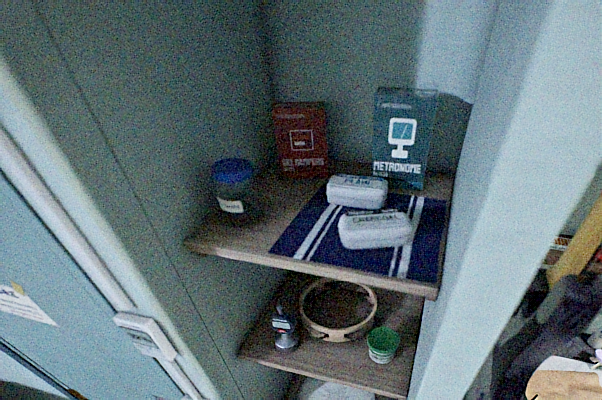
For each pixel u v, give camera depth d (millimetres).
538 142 195
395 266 466
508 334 568
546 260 999
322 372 711
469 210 302
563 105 179
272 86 663
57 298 538
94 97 340
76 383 921
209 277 592
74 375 864
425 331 565
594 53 161
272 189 631
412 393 557
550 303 422
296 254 483
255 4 558
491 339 330
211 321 627
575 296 378
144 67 387
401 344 769
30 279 514
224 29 500
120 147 378
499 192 222
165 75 416
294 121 585
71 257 433
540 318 444
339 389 1044
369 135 684
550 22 157
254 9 559
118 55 355
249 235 519
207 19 464
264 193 619
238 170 479
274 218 556
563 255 484
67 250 427
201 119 493
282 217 558
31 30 280
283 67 635
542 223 229
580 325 401
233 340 723
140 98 390
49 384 1034
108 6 335
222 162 499
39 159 318
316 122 591
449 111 613
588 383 1195
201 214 536
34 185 334
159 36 397
